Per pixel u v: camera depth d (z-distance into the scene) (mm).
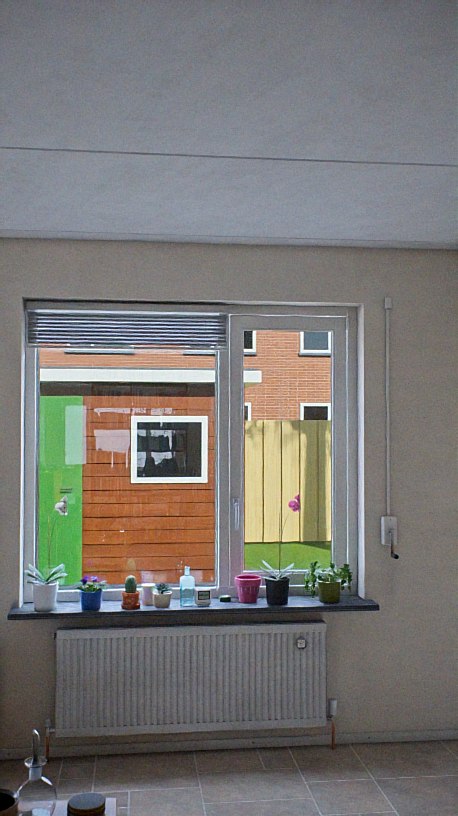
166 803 3652
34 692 4170
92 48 2122
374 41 2082
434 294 4462
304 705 4218
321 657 4238
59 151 2902
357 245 4370
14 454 4184
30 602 4298
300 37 2061
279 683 4205
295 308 4504
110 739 4209
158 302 4397
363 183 3273
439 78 2301
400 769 4020
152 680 4136
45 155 2945
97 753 4189
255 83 2332
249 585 4256
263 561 4273
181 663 4149
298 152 2908
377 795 3736
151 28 2016
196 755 4184
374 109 2520
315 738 4321
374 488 4400
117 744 4202
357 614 4374
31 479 4318
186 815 3540
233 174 3157
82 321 4336
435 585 4427
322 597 4287
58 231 4076
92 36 2057
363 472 4405
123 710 4111
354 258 4414
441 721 4414
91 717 4097
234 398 4455
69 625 4198
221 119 2600
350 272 4410
